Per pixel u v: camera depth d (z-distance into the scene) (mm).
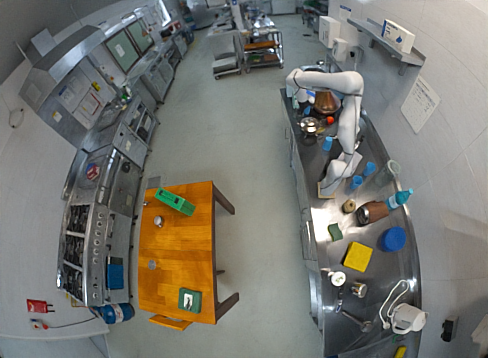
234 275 1692
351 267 785
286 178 2097
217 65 3133
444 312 299
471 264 245
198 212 1267
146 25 3140
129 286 1751
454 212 427
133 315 1524
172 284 1041
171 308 954
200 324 1460
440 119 475
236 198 2096
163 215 1306
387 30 505
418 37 398
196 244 1158
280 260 1689
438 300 387
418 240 703
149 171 2562
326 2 3417
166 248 1175
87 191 1523
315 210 1018
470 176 325
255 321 1418
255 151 2352
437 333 263
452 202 446
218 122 2739
